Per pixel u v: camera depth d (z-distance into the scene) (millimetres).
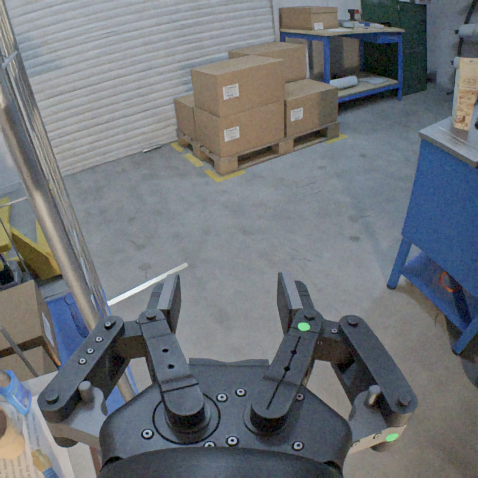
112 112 2887
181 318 1454
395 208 1668
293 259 1580
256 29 2845
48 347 1120
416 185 983
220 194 2218
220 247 1785
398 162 2036
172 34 2690
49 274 1814
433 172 883
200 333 1364
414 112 2668
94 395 119
